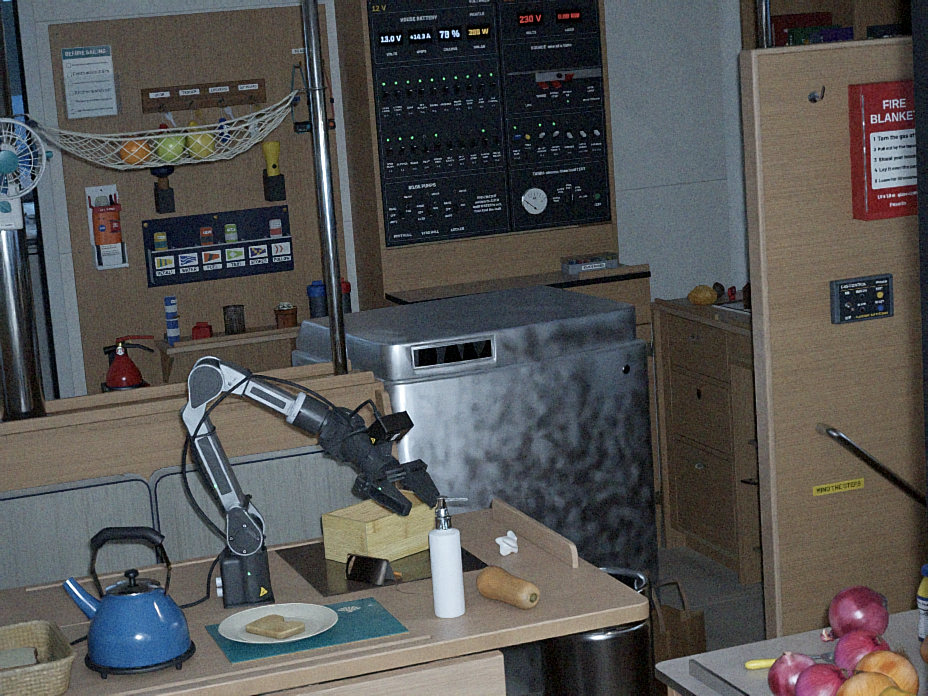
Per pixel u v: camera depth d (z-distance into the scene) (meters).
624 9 6.429
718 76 6.584
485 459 4.760
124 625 3.067
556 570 3.483
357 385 4.466
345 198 6.188
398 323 4.960
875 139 4.121
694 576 5.887
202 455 3.372
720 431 5.762
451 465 4.731
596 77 6.125
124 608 3.078
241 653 3.142
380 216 5.941
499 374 4.742
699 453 5.915
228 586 3.407
